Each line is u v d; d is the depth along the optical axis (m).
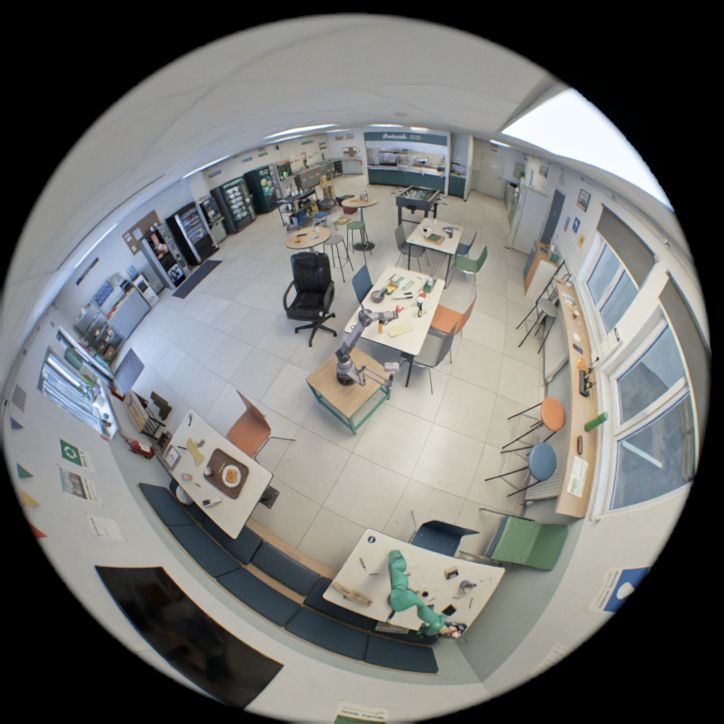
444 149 4.803
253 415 2.203
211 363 3.232
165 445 2.437
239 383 2.979
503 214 5.502
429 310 2.309
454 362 2.804
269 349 3.222
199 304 4.146
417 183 6.469
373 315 1.701
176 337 3.720
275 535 1.875
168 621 0.288
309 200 5.116
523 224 3.515
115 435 1.765
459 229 3.298
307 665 0.460
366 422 2.540
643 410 0.583
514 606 0.763
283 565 1.432
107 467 1.141
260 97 0.283
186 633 0.288
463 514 1.876
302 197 4.675
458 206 5.677
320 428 2.555
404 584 0.735
